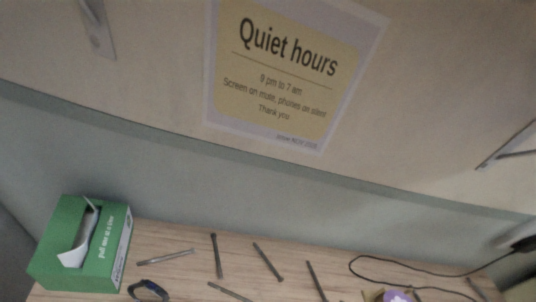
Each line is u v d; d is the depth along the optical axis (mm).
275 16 267
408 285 628
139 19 267
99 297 396
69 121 343
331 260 594
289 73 305
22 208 471
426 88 332
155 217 502
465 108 357
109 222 408
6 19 270
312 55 293
